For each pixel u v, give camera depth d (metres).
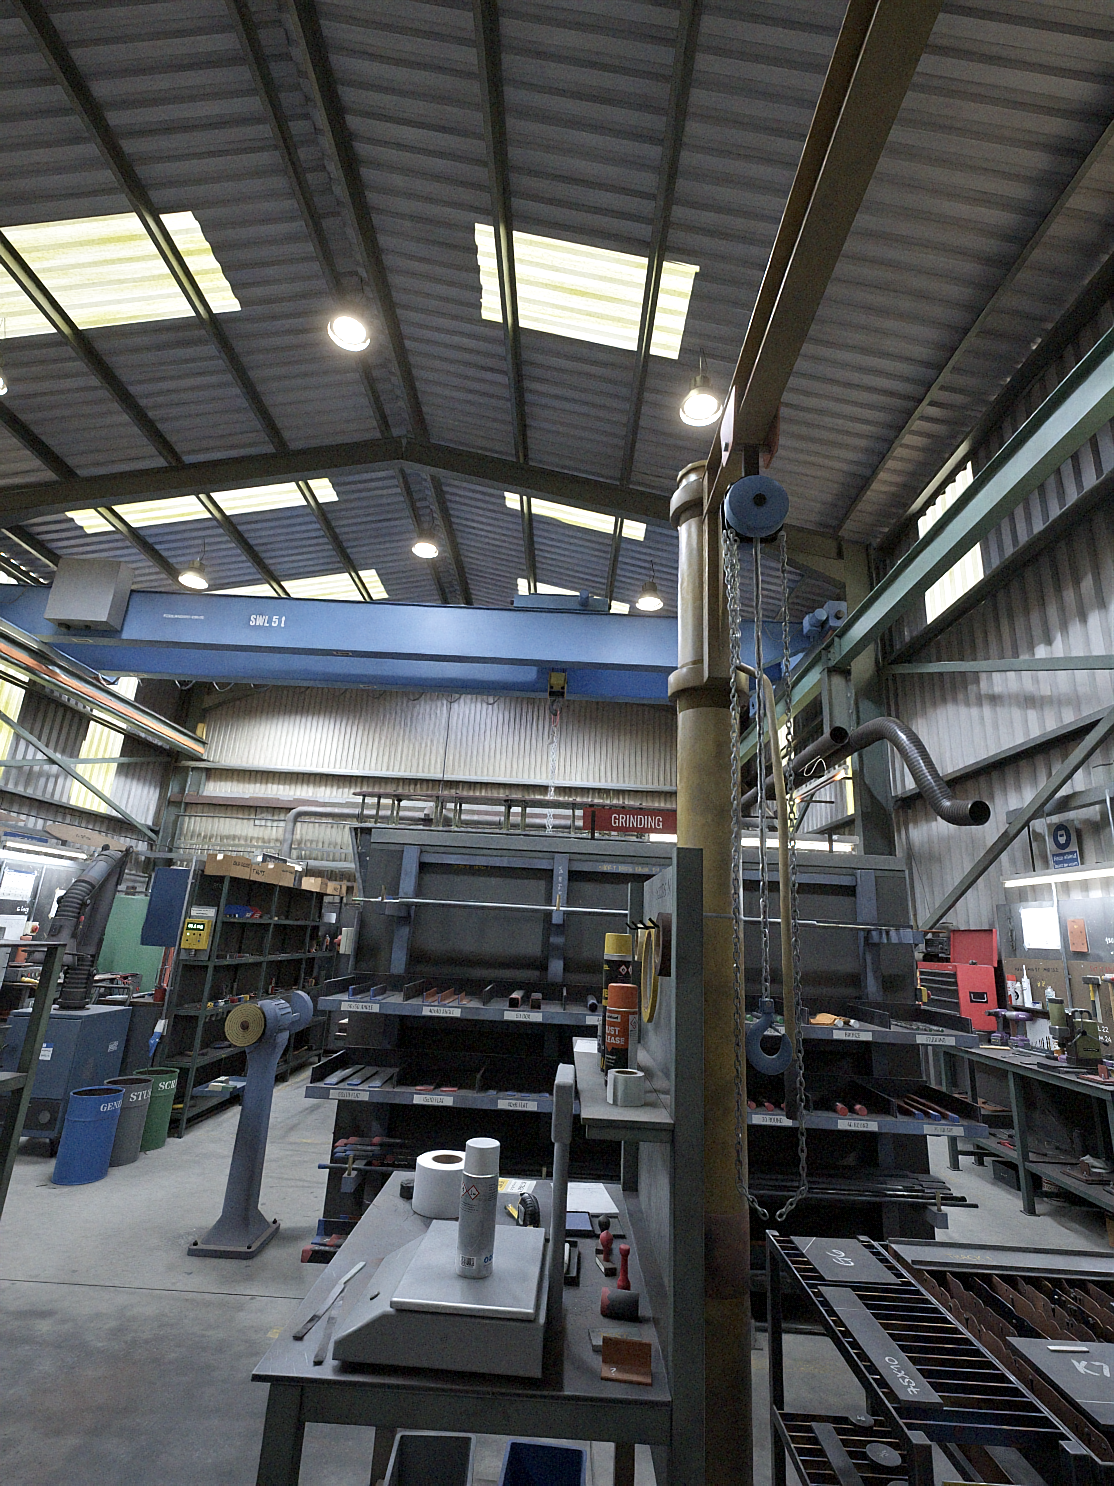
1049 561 5.690
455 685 9.992
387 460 8.951
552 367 7.570
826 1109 3.094
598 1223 1.536
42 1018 2.311
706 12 4.425
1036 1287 1.703
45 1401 2.238
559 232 6.055
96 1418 2.176
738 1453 1.595
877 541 8.835
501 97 5.172
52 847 7.395
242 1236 3.318
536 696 10.118
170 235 6.387
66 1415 2.181
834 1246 1.797
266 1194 4.019
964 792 6.775
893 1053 3.573
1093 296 5.231
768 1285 1.844
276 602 8.996
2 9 4.831
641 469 8.708
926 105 4.569
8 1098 4.440
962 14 4.126
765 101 4.778
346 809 14.092
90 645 10.166
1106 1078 3.949
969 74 4.367
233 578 11.911
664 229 5.783
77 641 9.001
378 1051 3.492
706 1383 1.627
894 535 8.357
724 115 4.953
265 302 7.188
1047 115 4.458
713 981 1.869
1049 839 5.504
